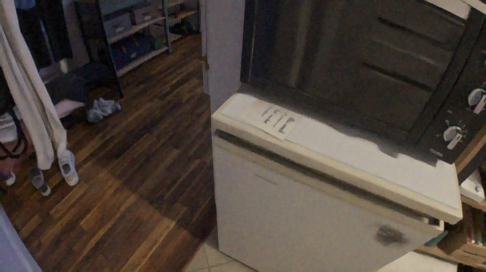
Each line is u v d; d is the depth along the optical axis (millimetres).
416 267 637
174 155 1414
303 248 571
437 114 288
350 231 426
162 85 1975
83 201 1116
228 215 659
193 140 1517
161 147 1455
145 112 1700
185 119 1666
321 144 373
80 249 916
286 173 412
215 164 513
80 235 970
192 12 2680
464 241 526
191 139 1522
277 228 564
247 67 418
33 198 1067
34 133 1060
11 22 737
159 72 2138
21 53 847
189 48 2553
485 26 179
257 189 492
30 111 995
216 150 477
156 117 1664
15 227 905
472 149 369
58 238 931
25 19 888
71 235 959
